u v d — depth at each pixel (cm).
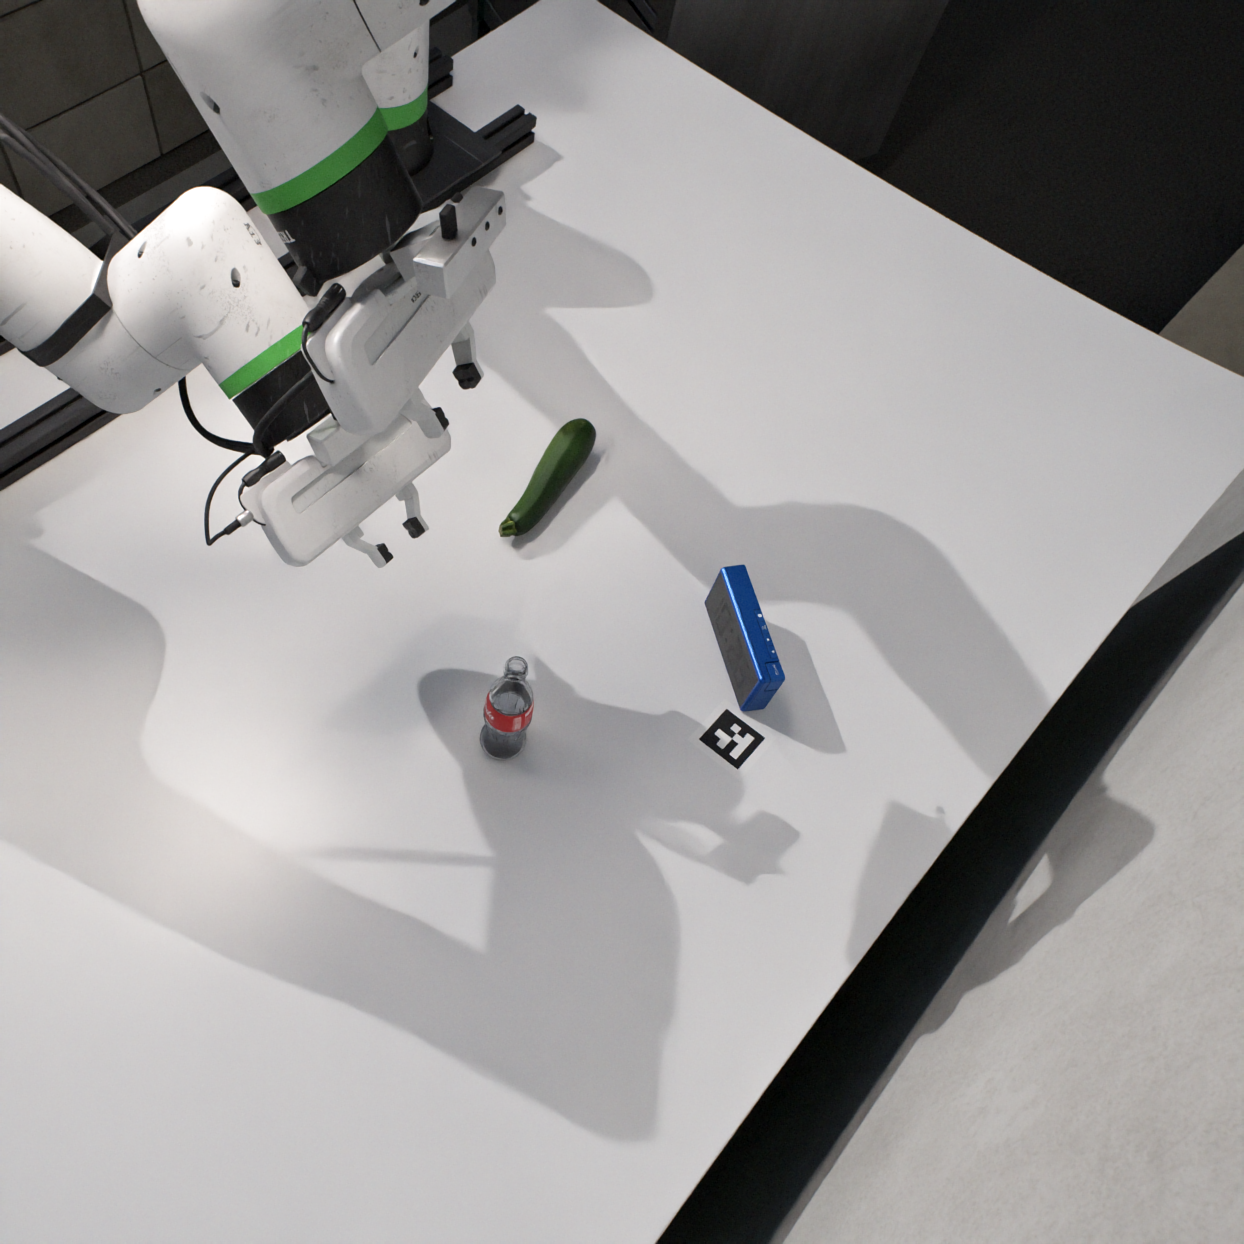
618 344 142.8
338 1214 92.1
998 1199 70.4
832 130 262.8
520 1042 99.8
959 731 119.5
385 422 75.6
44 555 120.0
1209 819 88.2
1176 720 118.0
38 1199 90.9
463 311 81.2
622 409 137.6
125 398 93.1
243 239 84.3
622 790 112.6
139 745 110.4
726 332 145.4
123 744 110.3
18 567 119.0
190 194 83.3
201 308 84.5
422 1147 95.0
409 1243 91.6
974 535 132.6
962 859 159.4
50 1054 96.1
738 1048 101.3
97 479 125.4
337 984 100.8
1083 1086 71.7
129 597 118.4
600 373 140.1
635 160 160.1
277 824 107.6
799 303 149.1
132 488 125.2
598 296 146.6
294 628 118.4
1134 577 131.5
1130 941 82.8
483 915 105.1
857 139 269.7
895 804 114.6
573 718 116.2
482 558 125.1
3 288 84.1
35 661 113.8
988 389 144.3
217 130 67.4
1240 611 131.8
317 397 88.1
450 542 125.7
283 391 87.3
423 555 124.5
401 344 76.3
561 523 128.4
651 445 135.2
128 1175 92.2
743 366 142.8
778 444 137.0
